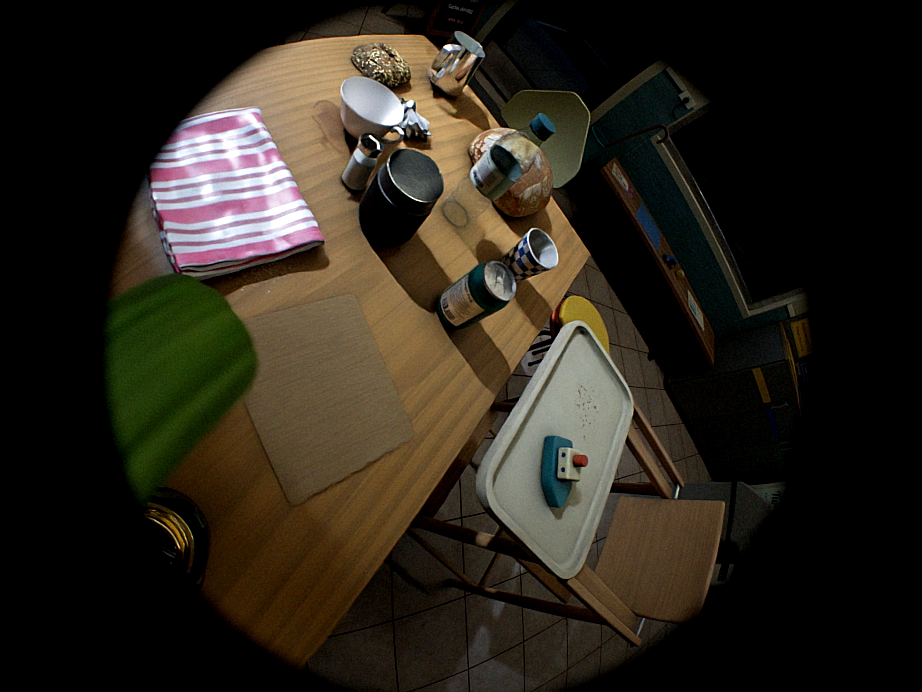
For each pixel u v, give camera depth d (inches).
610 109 77.71
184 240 11.06
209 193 12.30
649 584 23.75
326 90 17.87
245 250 12.53
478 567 47.13
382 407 15.05
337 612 11.61
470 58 21.63
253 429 11.81
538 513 18.26
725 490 59.68
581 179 94.36
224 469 10.87
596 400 24.55
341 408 13.96
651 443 28.45
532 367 65.86
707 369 92.29
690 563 22.69
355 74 19.62
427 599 41.33
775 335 80.62
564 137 40.77
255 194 13.54
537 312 23.98
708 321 97.80
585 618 24.89
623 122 78.04
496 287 15.39
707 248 85.29
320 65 18.08
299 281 14.32
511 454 18.20
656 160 79.41
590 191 95.14
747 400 85.84
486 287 14.99
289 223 13.95
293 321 13.66
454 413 17.39
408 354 16.67
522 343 22.10
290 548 11.40
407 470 15.04
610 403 25.65
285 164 14.43
